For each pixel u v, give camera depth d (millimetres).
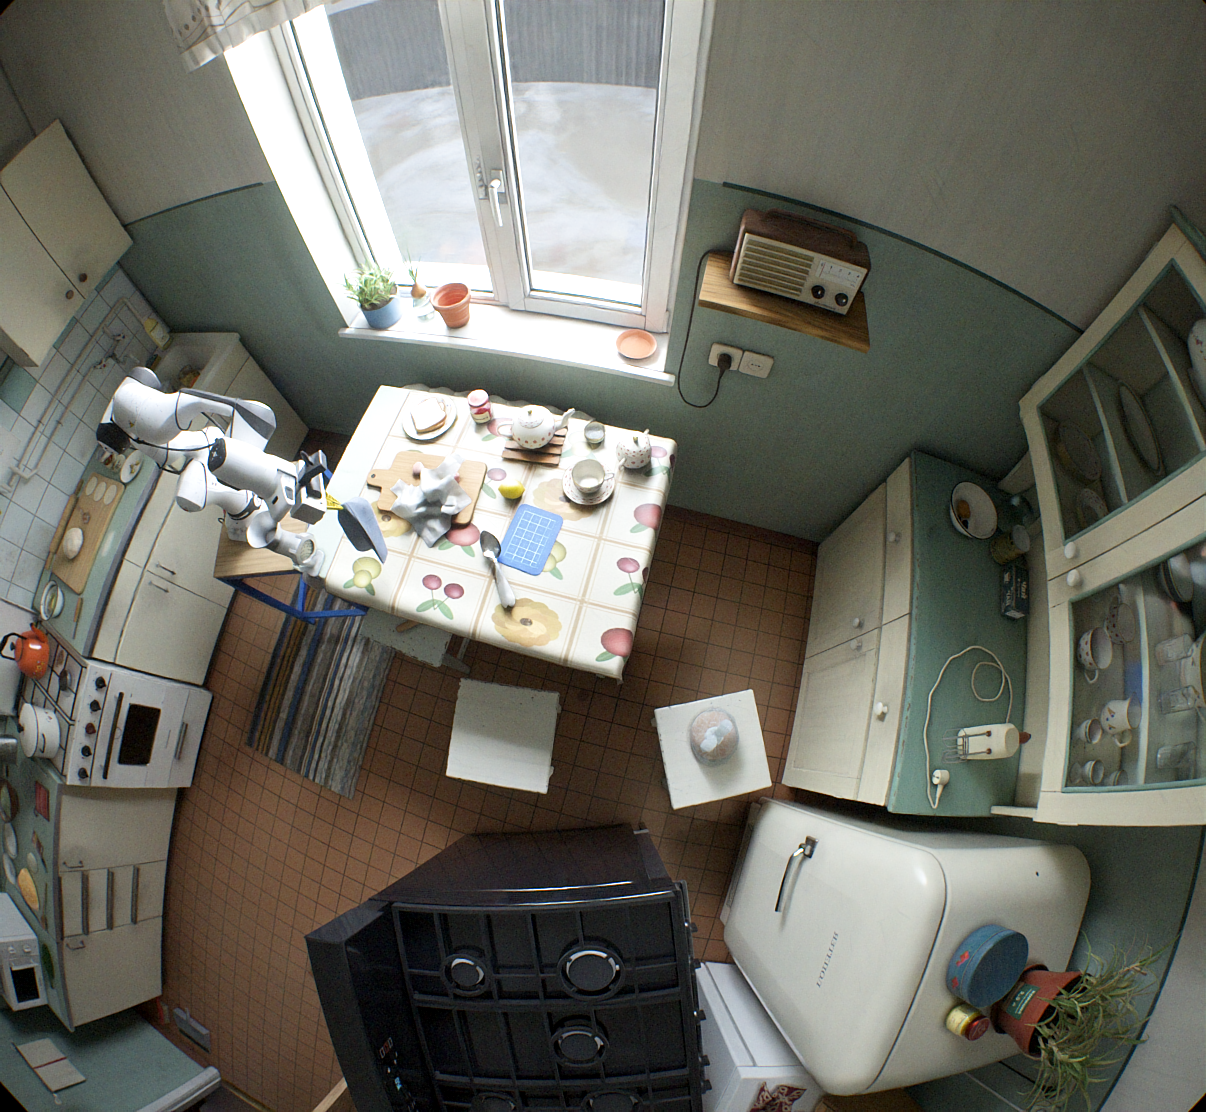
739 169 748
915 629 1101
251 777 1702
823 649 1678
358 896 1551
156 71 446
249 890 1498
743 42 500
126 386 687
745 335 1161
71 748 940
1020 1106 284
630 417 1627
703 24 567
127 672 1267
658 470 1394
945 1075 408
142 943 1090
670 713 1455
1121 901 442
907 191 659
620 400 1555
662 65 668
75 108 409
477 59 690
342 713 1830
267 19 406
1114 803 434
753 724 1441
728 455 1678
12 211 431
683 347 1264
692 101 733
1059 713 648
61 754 932
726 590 2055
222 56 486
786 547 2127
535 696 1470
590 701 1887
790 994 757
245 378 1687
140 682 1313
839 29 421
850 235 731
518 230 1168
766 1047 851
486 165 972
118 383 1386
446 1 554
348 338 1525
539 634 1225
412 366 1622
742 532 2143
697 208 860
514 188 1041
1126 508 565
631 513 1349
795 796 1743
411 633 1532
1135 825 370
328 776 1729
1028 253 638
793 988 761
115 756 1153
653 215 1043
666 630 1992
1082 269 590
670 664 1943
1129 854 488
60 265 741
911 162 600
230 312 1449
